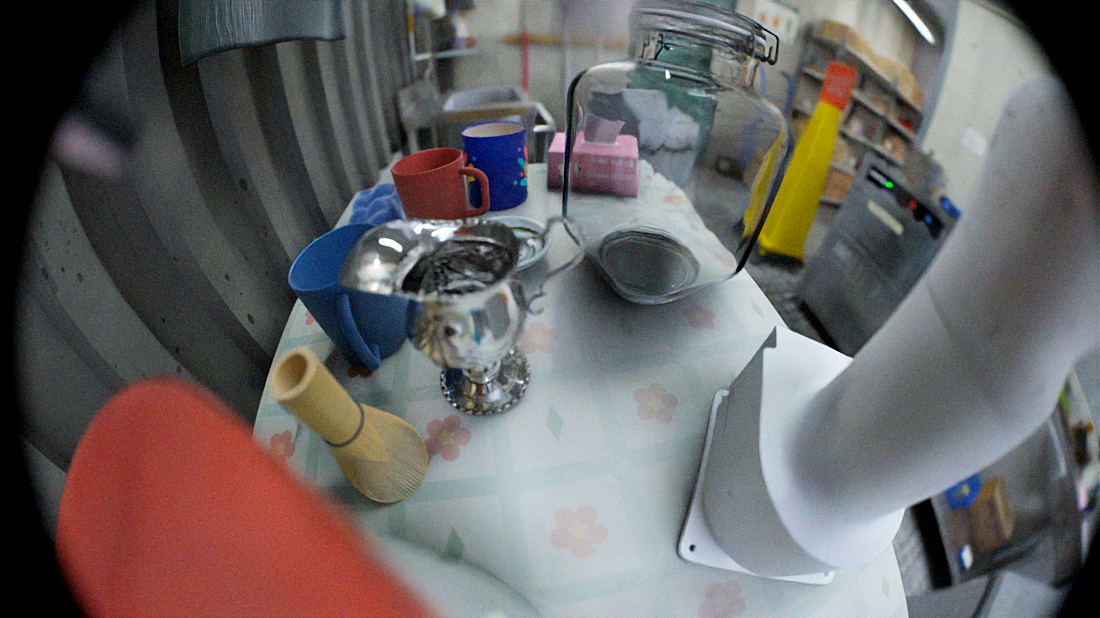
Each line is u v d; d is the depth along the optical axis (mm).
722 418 202
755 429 144
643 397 234
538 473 196
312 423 113
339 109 370
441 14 651
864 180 874
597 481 194
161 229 100
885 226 839
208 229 152
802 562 106
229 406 193
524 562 160
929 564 582
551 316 278
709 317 288
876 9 889
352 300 185
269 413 198
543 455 203
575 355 254
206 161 139
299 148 285
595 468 200
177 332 132
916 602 329
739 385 192
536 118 1044
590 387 237
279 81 200
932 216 610
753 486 132
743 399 176
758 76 1827
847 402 101
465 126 800
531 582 153
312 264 202
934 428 57
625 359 254
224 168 169
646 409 227
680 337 271
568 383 238
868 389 89
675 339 269
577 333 268
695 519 174
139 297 86
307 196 340
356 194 436
